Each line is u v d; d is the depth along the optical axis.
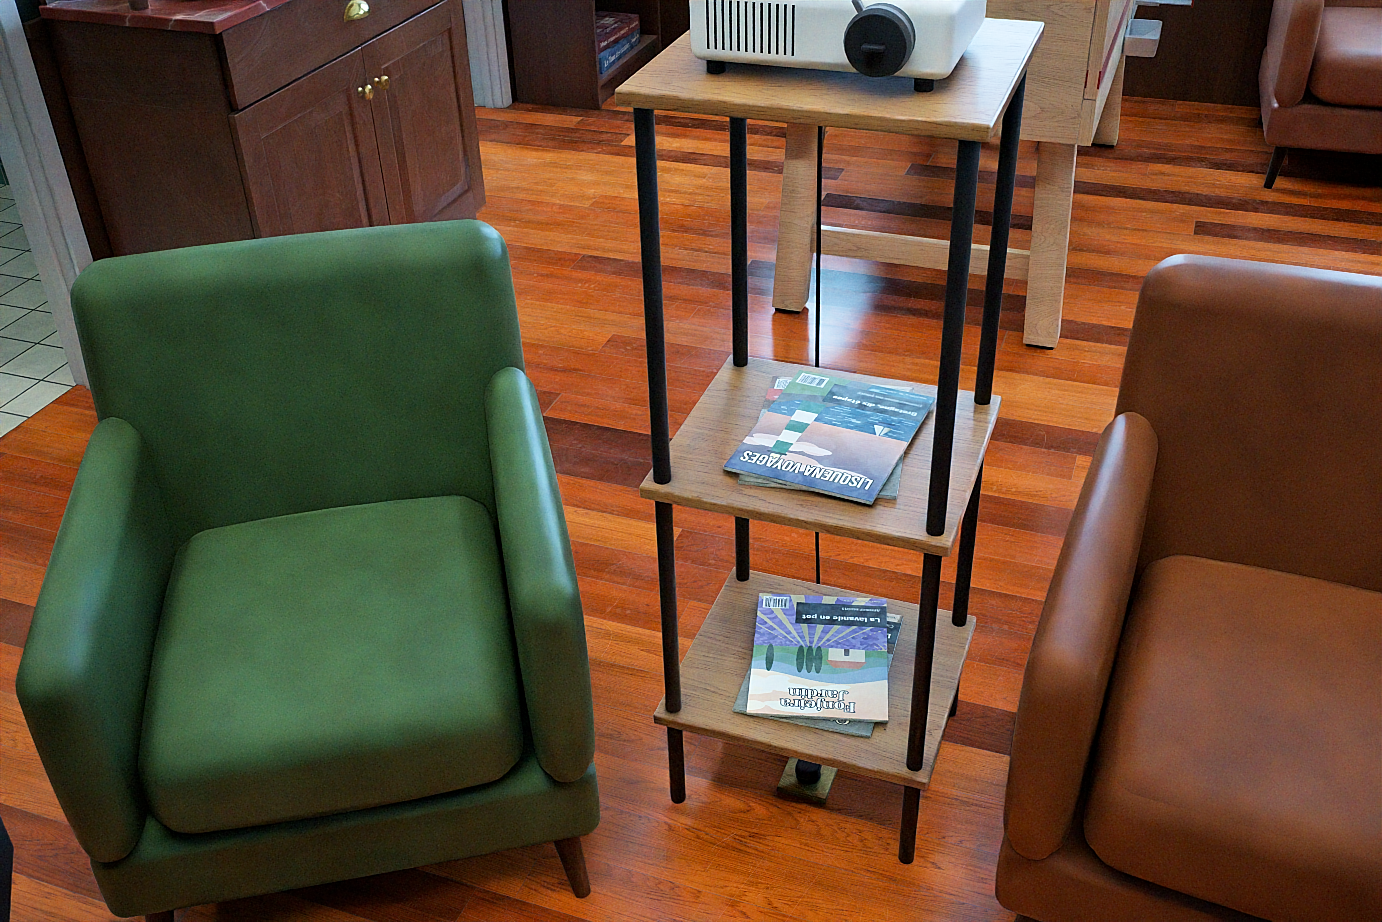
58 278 3.124
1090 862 1.703
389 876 2.046
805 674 2.081
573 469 2.948
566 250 3.887
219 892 1.823
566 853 1.955
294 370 2.053
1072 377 3.213
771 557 2.669
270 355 2.037
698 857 2.059
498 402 2.048
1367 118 3.902
